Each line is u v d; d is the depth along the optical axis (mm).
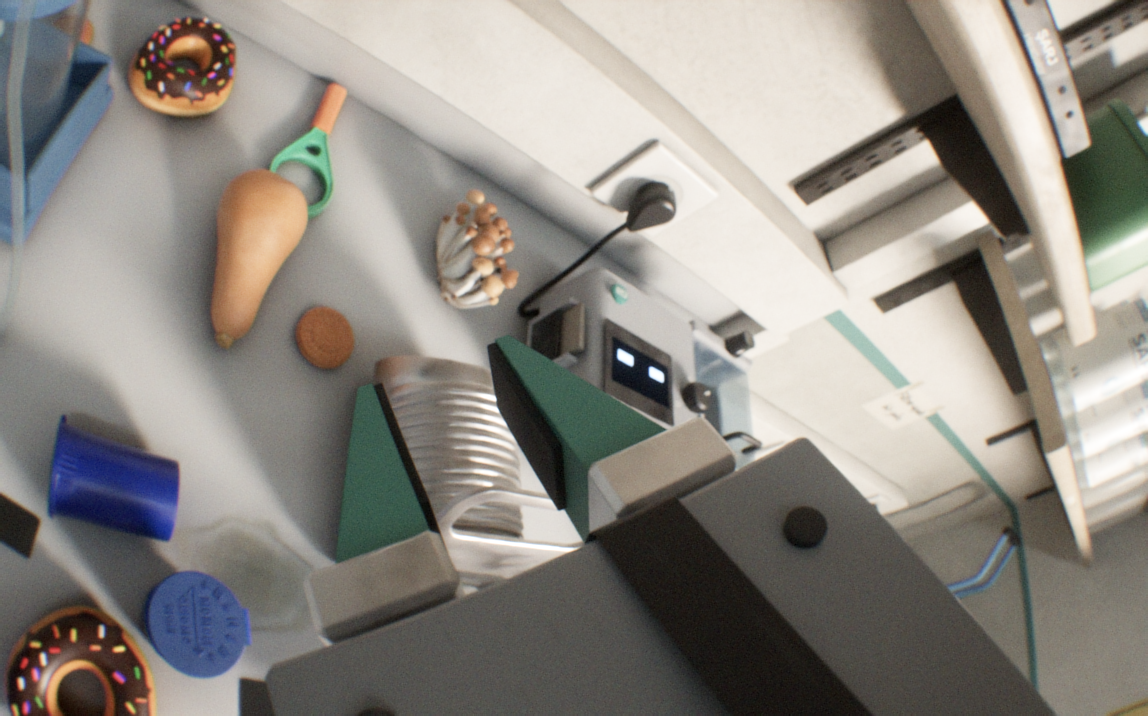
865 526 80
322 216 475
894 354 932
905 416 1120
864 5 454
